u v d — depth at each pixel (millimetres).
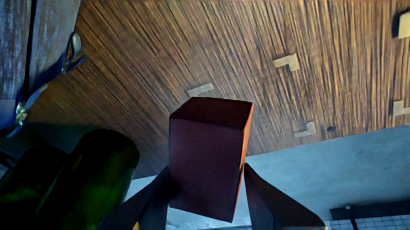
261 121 266
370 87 220
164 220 158
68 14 143
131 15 195
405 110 233
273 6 179
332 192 1547
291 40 196
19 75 136
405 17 173
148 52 218
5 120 162
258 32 194
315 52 201
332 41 193
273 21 187
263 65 215
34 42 131
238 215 1946
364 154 1249
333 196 1581
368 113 242
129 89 252
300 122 261
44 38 135
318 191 1556
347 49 196
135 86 249
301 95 235
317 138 276
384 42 189
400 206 1534
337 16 179
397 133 1119
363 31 185
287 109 249
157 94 253
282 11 181
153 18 195
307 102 240
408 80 211
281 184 1543
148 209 125
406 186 1414
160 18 194
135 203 127
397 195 1493
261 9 181
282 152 1308
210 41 204
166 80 239
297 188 1557
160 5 187
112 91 257
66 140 331
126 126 296
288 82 225
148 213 125
